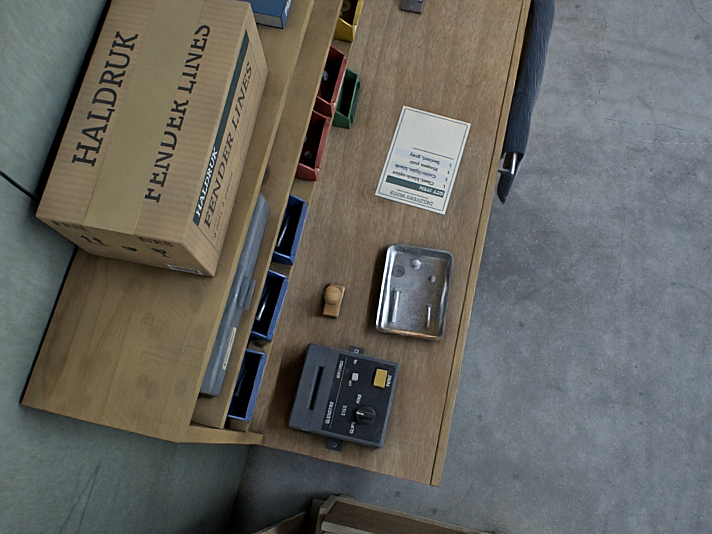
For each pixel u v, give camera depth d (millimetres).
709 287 2135
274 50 770
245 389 1008
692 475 1971
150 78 622
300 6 787
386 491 1951
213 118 611
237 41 634
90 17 639
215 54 630
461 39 1393
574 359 2066
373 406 1109
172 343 672
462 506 1941
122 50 631
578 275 2143
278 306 1006
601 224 2193
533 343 2079
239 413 998
